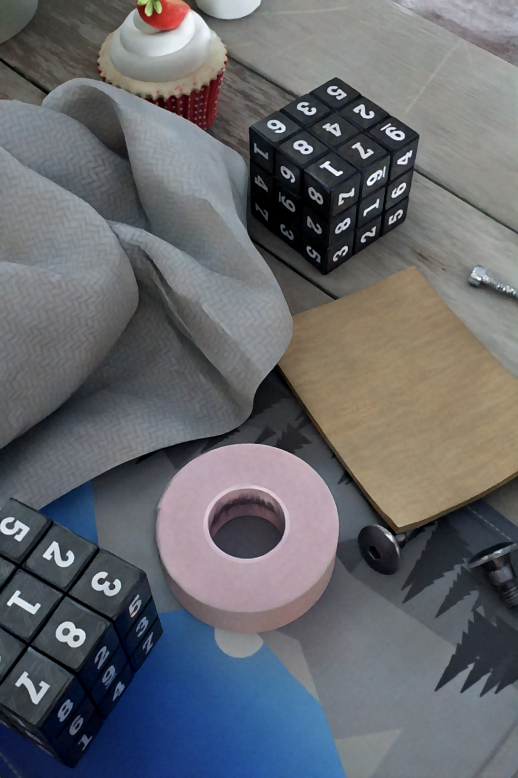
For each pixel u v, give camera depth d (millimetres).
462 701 329
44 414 363
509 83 528
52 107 391
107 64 476
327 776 315
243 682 333
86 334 355
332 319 426
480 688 332
